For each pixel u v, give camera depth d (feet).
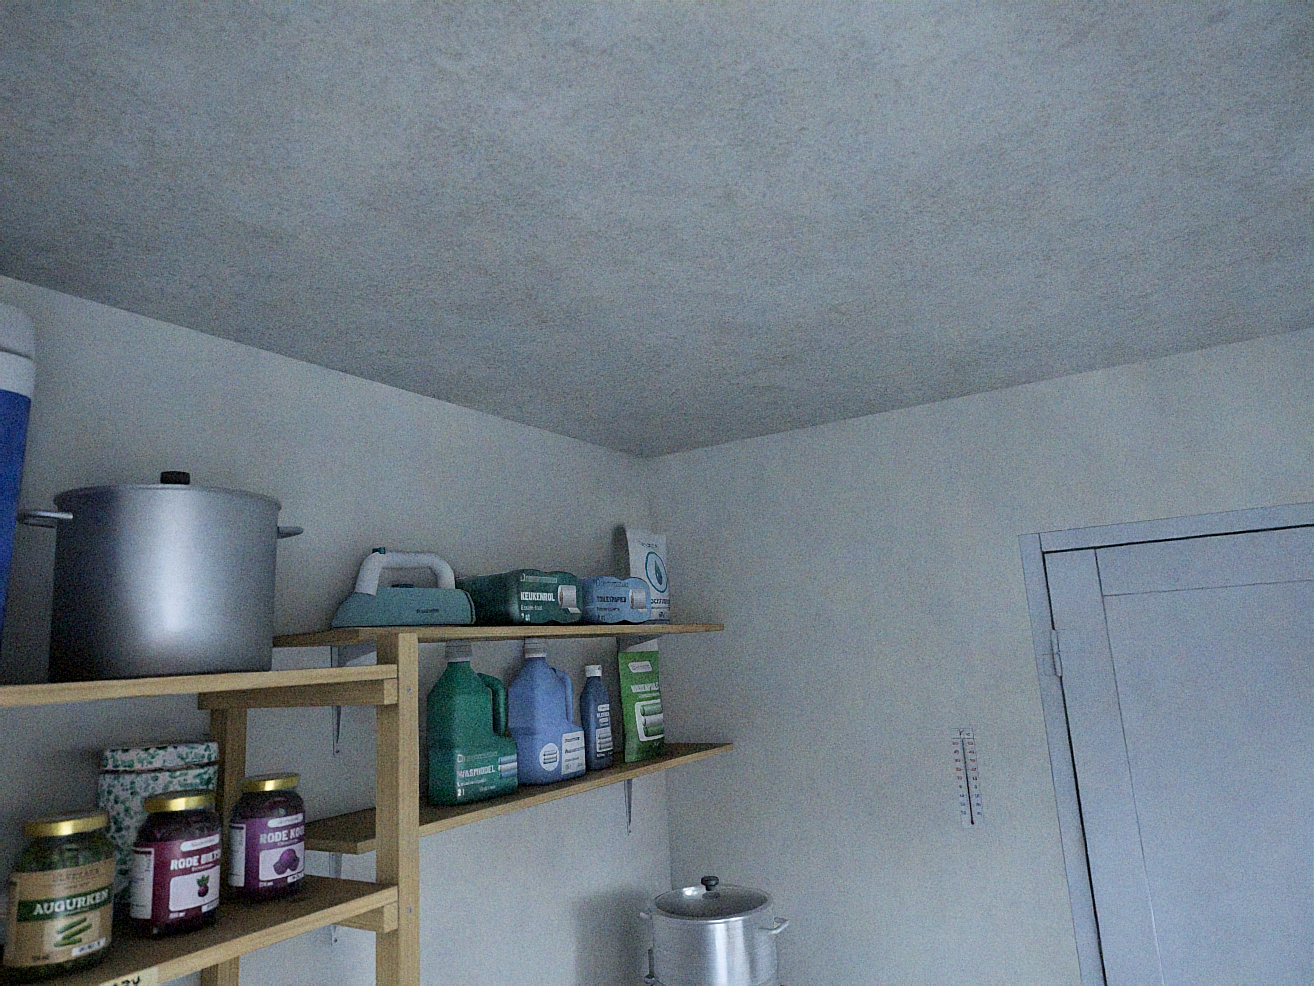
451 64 2.729
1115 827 5.951
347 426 5.457
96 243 3.701
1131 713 6.018
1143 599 6.070
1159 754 5.899
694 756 6.878
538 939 6.199
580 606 5.982
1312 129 3.393
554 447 7.243
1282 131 3.394
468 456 6.348
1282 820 5.502
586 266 4.203
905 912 6.637
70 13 2.429
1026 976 6.147
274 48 2.612
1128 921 5.840
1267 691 5.630
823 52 2.778
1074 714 6.175
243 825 3.431
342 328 4.783
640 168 3.380
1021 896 6.230
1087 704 6.140
